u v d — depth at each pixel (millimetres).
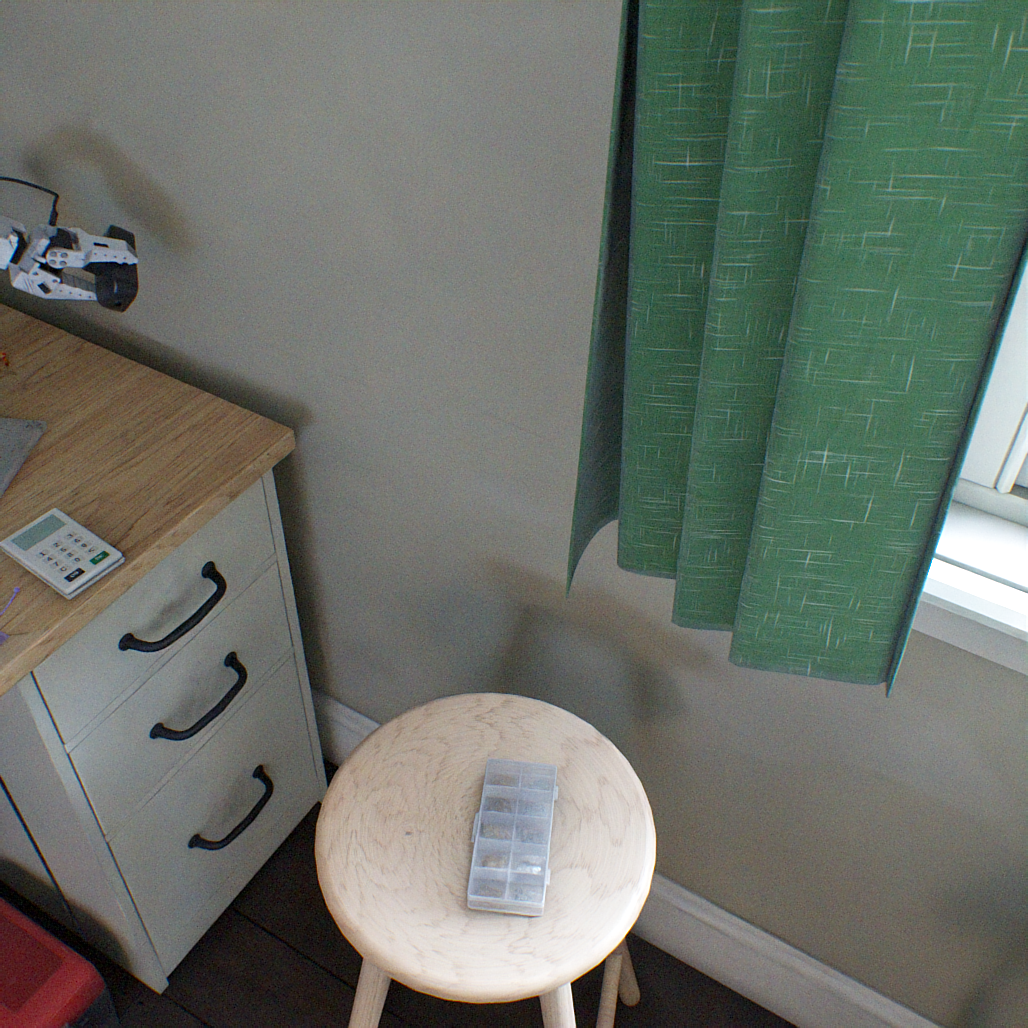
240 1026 1533
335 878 976
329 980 1580
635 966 1598
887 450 707
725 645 1182
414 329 1151
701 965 1581
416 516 1341
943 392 673
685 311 754
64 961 1413
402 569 1425
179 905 1515
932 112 569
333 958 1603
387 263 1115
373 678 1636
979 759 1083
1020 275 611
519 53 896
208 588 1298
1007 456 962
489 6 885
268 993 1566
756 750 1259
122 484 1211
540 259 1008
